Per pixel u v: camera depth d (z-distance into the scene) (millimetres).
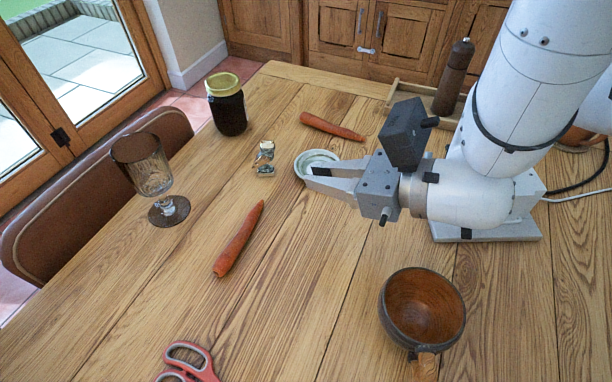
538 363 450
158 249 568
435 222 586
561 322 486
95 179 614
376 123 794
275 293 516
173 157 718
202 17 2214
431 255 559
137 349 463
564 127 274
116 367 448
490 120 280
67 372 444
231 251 537
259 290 519
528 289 519
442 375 441
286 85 903
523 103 254
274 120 802
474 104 291
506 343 467
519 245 572
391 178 410
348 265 547
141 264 549
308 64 2427
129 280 531
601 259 554
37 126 1573
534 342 468
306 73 944
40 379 439
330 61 2341
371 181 416
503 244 573
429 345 383
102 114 1871
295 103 848
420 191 383
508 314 494
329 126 756
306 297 512
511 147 273
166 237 584
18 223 518
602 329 479
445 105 773
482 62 1916
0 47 1355
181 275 536
